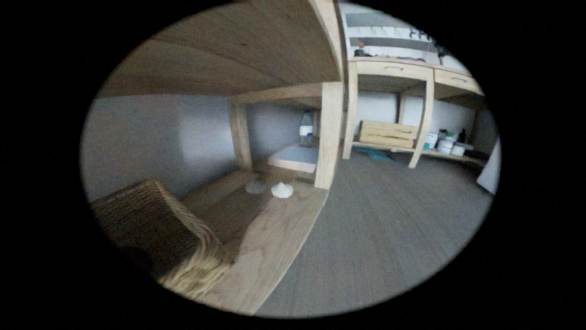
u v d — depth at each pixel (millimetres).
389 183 495
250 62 124
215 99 324
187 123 273
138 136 169
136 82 87
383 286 93
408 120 901
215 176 397
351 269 154
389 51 633
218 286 76
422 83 440
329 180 332
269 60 123
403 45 502
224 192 322
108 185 113
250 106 471
